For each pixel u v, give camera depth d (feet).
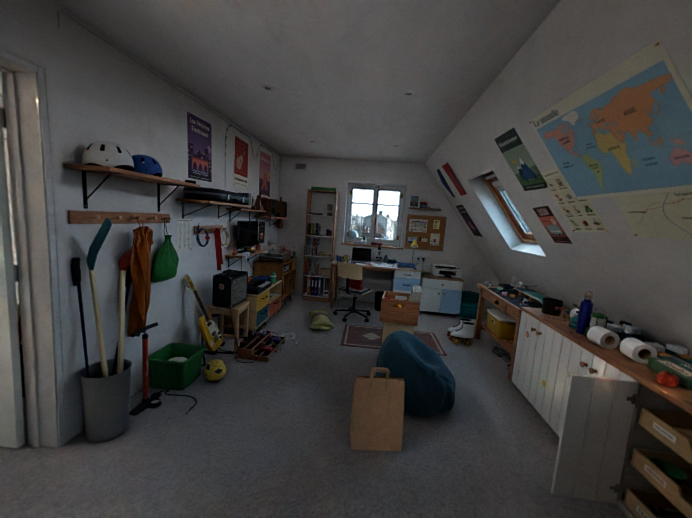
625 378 5.449
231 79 7.847
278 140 13.965
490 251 15.237
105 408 6.126
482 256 17.129
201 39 6.114
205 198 8.712
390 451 6.482
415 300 9.698
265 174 15.360
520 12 4.733
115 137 6.672
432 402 7.475
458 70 6.571
